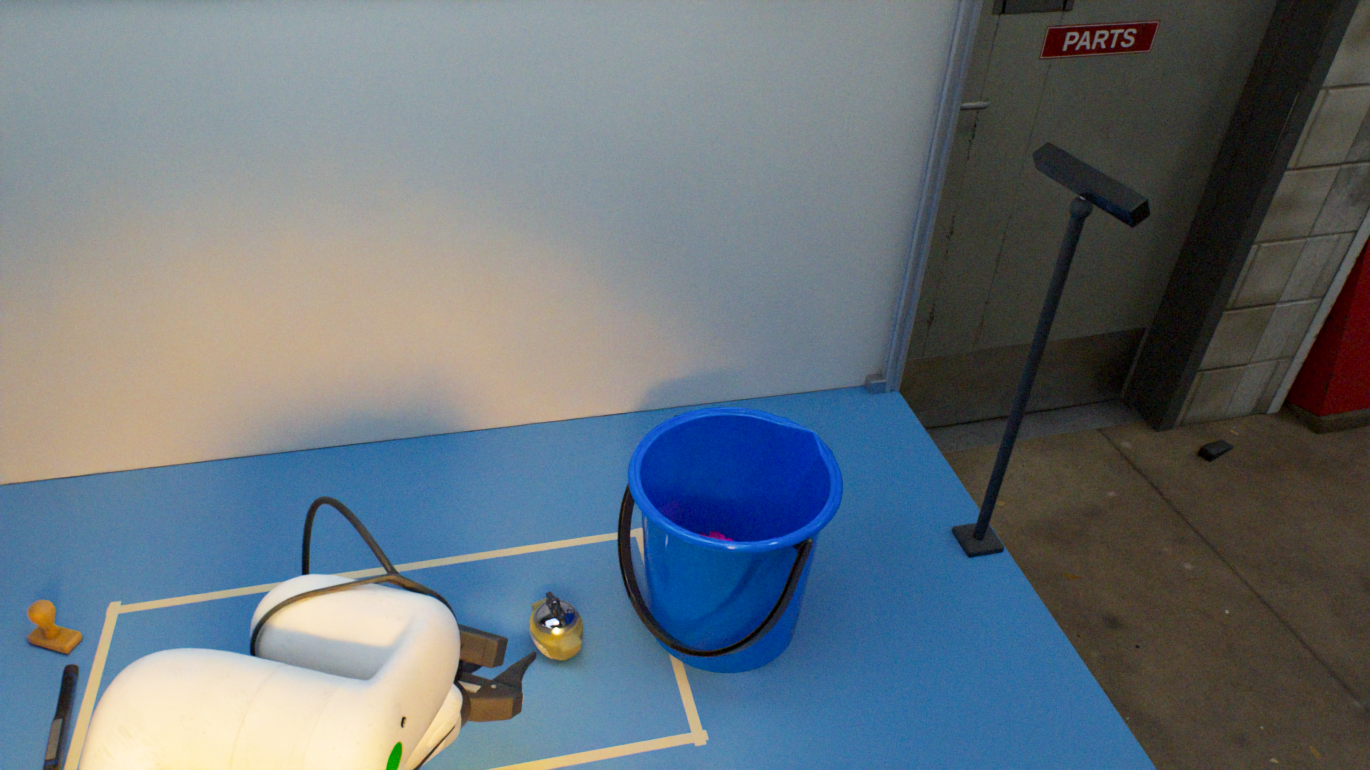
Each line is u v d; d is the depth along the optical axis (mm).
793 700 1307
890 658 1367
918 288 1723
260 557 1477
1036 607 1448
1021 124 2349
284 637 678
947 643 1390
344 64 1316
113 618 1378
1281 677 2235
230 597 1415
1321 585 2463
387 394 1644
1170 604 2398
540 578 1462
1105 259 2679
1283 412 3031
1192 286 2722
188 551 1482
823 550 1526
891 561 1512
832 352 1806
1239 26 2346
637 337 1688
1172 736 2103
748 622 1269
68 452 1575
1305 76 2297
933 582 1481
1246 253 2583
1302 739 2107
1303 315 2799
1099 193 1149
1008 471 2770
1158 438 2910
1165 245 2707
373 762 575
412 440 1702
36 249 1372
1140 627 2338
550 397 1723
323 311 1527
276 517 1545
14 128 1273
